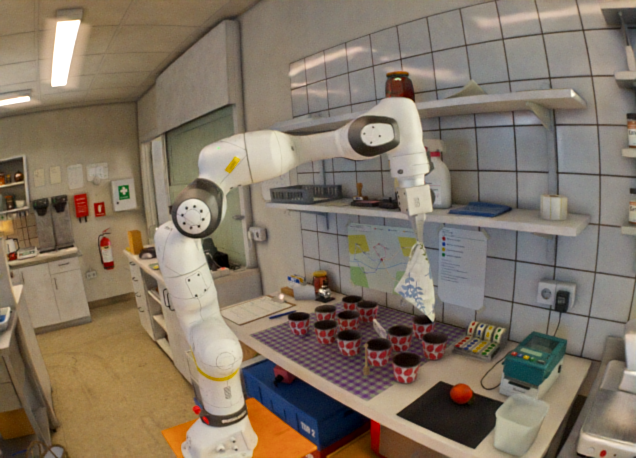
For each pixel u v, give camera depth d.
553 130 0.989
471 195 1.286
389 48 1.436
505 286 1.225
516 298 1.194
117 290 4.612
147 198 4.653
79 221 4.221
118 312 4.266
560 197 0.888
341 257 1.891
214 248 2.506
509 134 1.124
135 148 4.615
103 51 2.416
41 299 3.473
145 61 2.939
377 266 1.709
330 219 1.909
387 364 1.205
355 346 1.271
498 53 1.082
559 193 1.019
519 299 1.184
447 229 1.390
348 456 1.389
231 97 2.323
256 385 1.779
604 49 0.781
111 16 1.842
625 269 0.857
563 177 0.998
